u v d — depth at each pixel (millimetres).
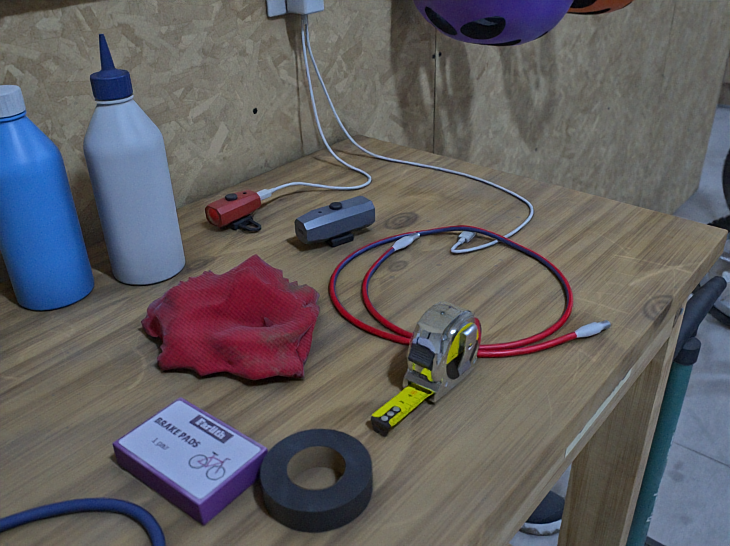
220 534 424
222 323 576
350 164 951
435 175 910
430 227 779
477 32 964
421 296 654
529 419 505
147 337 608
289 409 522
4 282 697
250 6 843
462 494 446
